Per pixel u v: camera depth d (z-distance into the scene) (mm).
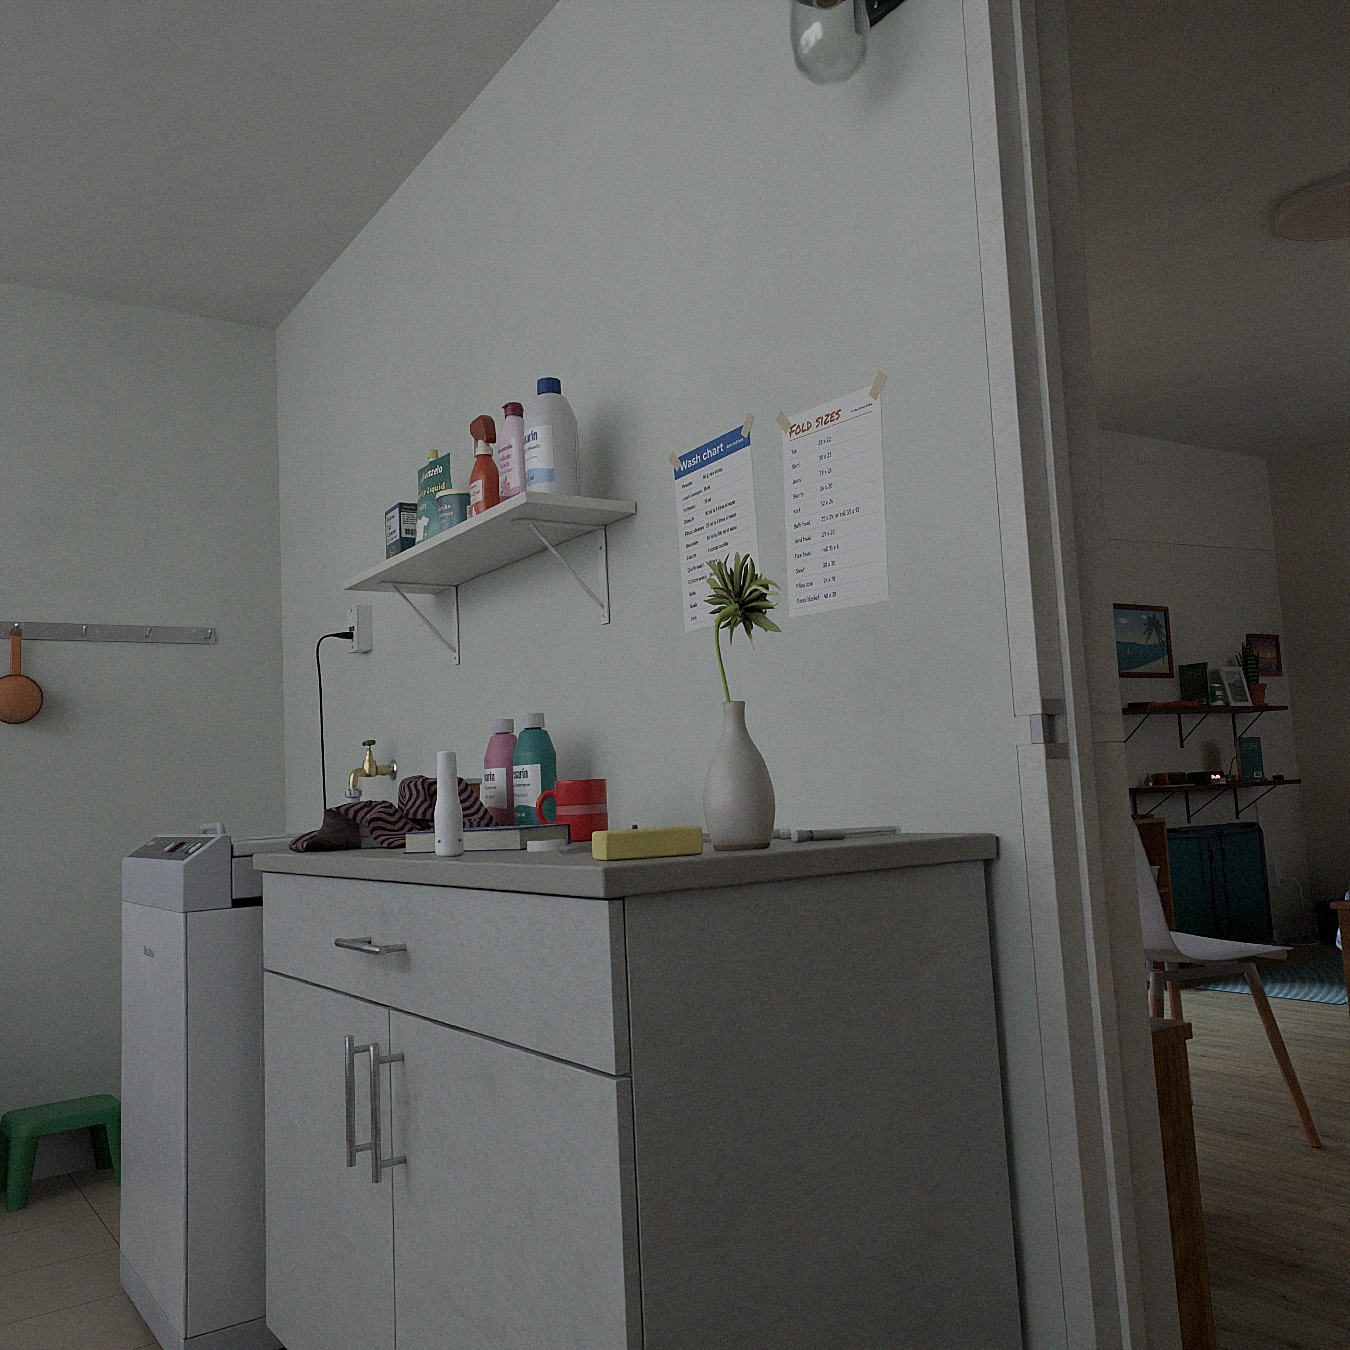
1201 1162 3019
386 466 3189
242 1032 2175
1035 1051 1443
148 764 3656
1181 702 6169
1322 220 3999
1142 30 2987
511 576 2587
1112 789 1498
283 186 3107
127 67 2599
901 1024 1384
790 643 1823
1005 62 1535
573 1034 1246
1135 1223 1414
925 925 1421
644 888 1203
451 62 2626
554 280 2446
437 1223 1515
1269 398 6022
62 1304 2505
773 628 1421
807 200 1806
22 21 2442
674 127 2099
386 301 3201
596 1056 1208
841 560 1732
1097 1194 1402
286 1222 2008
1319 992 5129
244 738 3816
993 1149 1441
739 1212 1237
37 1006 3433
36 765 3495
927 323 1602
